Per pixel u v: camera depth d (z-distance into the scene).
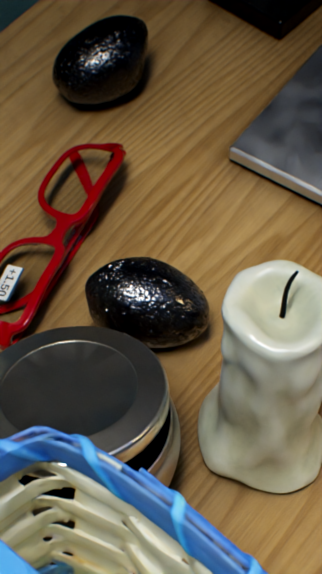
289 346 0.442
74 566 0.469
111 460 0.398
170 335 0.550
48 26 0.691
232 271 0.599
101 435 0.474
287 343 0.444
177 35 0.690
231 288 0.454
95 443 0.471
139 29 0.636
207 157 0.640
